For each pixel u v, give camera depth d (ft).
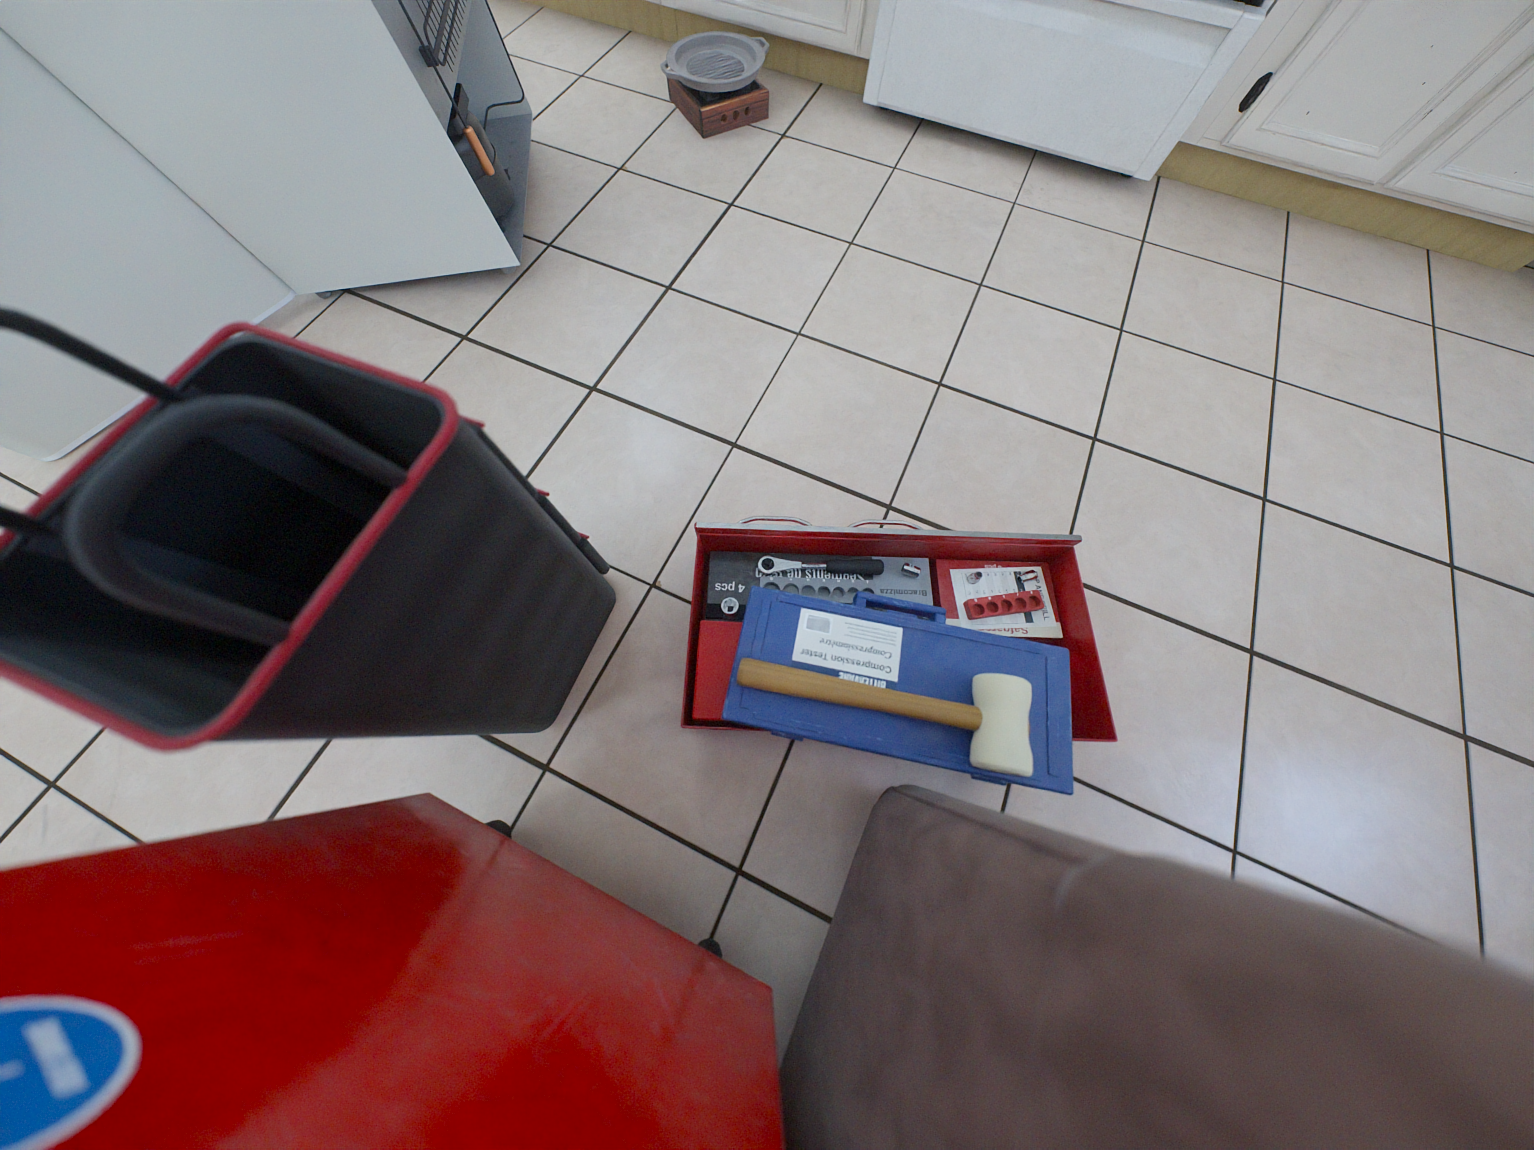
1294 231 3.663
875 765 2.241
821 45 3.867
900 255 3.502
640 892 2.044
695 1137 0.898
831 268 3.442
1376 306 3.384
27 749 2.212
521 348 3.128
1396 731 2.331
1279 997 0.446
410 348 3.114
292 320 3.187
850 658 1.839
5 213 2.196
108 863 0.870
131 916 0.795
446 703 1.434
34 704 2.284
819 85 4.295
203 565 1.286
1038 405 3.021
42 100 2.108
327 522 1.564
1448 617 2.548
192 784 2.169
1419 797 2.225
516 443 2.861
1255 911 0.532
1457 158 3.039
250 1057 0.680
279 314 3.205
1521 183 3.017
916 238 3.572
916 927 1.143
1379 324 3.320
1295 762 2.273
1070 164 3.925
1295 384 3.116
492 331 3.178
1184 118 3.288
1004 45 3.349
